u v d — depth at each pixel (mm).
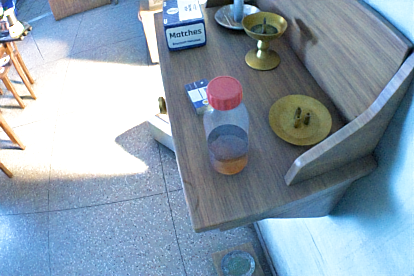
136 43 2722
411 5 219
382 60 271
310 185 316
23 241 1251
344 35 332
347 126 283
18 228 1311
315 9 385
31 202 1475
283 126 377
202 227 285
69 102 2163
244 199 308
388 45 255
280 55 490
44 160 1736
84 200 1538
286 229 844
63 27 3136
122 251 1322
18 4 3980
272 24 453
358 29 300
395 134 288
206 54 497
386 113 272
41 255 1212
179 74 461
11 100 2205
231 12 595
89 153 1801
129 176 1683
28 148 1804
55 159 1749
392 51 251
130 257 1300
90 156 1783
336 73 374
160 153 1812
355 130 275
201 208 301
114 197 1571
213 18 585
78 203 1519
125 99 2171
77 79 2373
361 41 300
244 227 1449
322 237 557
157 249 1349
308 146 356
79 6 3280
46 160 1737
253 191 315
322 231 552
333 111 396
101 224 1432
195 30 486
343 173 324
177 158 349
